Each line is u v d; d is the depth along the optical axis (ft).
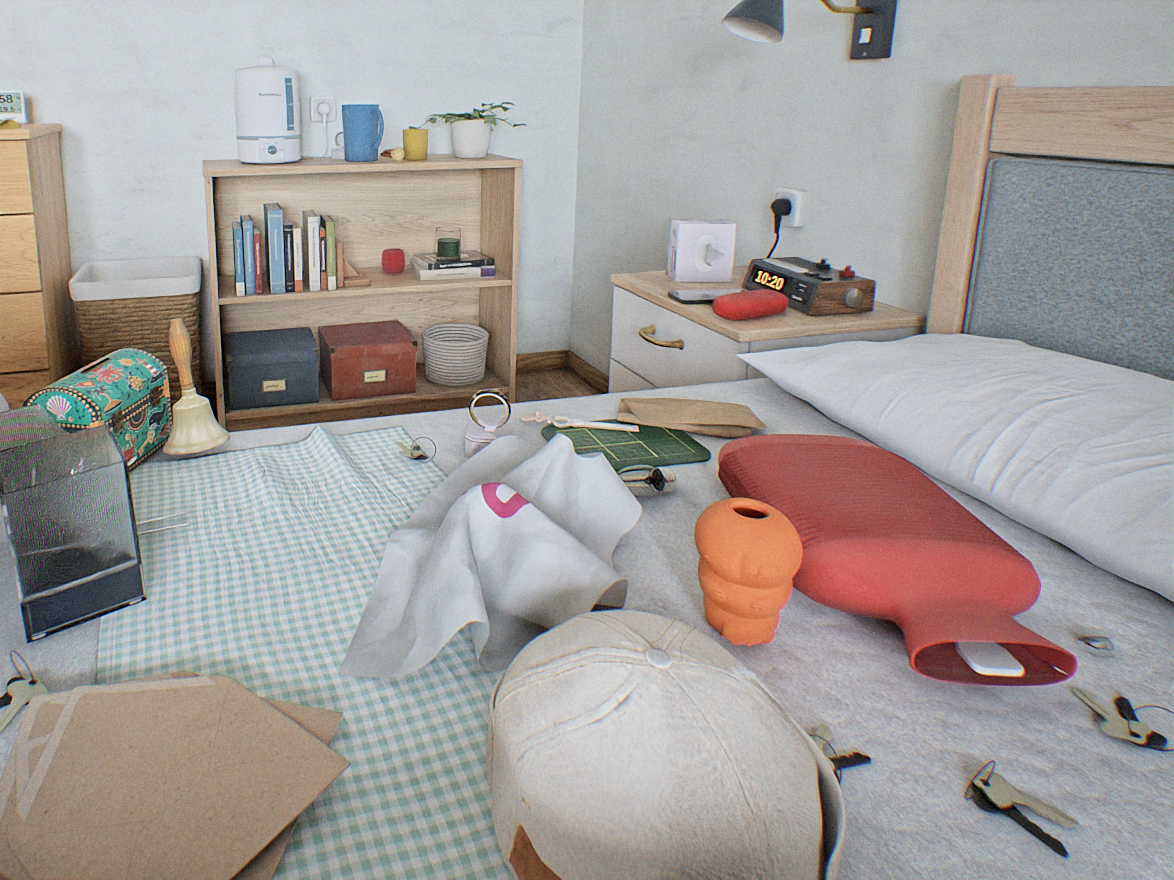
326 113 7.962
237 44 7.779
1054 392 2.768
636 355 5.380
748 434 3.204
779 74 5.677
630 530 2.567
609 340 8.351
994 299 3.991
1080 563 2.369
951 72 4.373
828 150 5.268
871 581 2.034
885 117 4.813
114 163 7.739
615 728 1.374
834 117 5.203
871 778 1.639
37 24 7.339
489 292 8.483
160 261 7.867
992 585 2.004
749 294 4.544
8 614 2.180
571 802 1.335
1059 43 3.815
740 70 6.086
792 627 2.099
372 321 8.588
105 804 1.543
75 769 1.625
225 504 2.734
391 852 1.478
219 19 7.694
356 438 3.242
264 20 7.792
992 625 1.860
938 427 2.835
